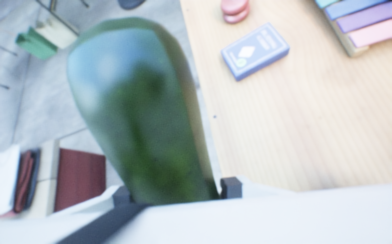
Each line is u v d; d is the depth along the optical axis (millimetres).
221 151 274
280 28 293
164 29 52
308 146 232
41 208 838
